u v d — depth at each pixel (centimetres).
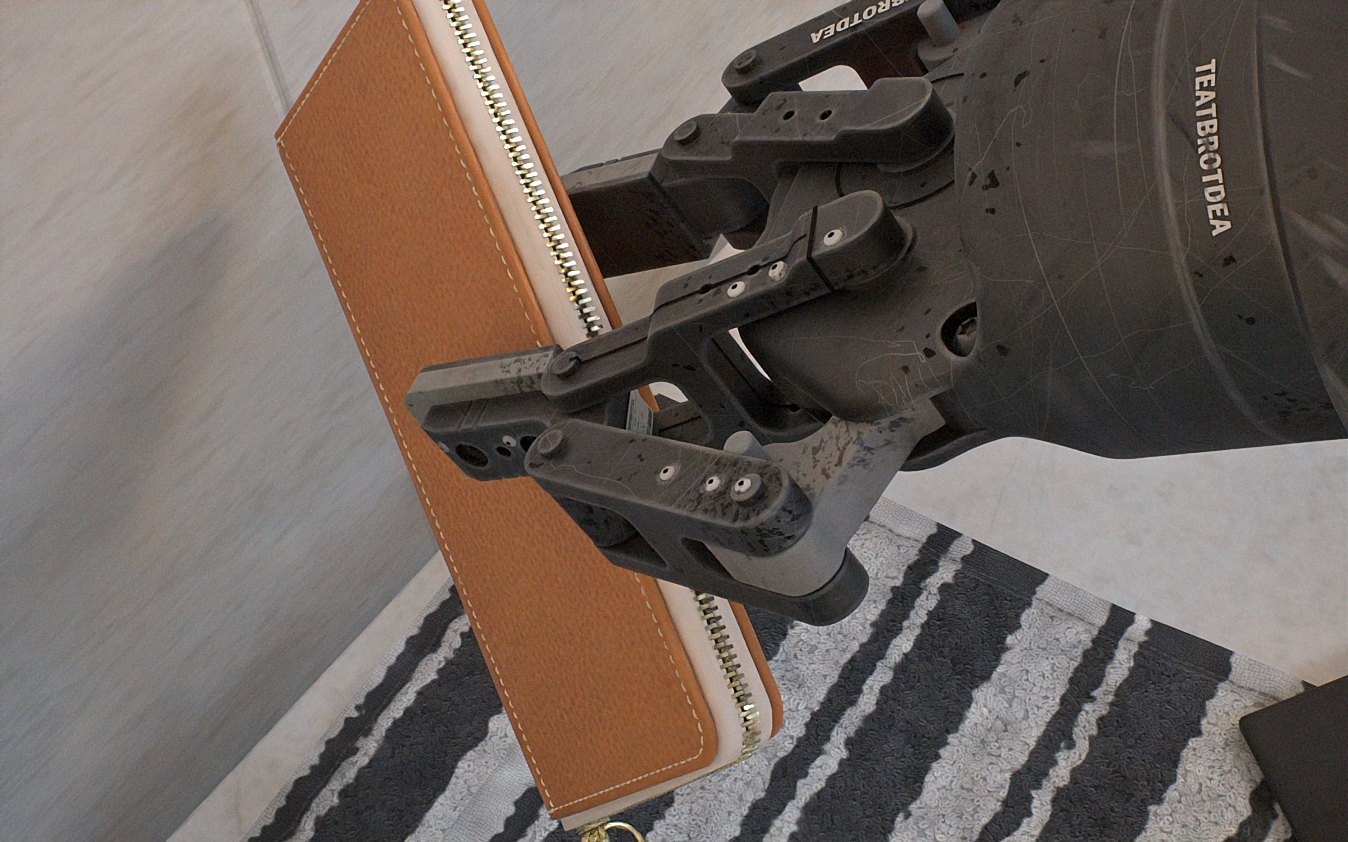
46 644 47.2
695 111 60.7
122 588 48.6
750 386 32.5
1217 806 47.3
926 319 28.4
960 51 34.1
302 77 44.8
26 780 49.2
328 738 50.3
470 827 48.6
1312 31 22.5
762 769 48.8
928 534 52.3
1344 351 23.1
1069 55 26.2
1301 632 50.2
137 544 48.2
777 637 50.9
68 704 49.1
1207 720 48.6
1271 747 47.5
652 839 48.0
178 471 48.1
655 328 31.2
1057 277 26.2
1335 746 47.1
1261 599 50.8
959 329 27.9
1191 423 27.0
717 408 32.1
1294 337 24.8
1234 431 27.0
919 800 48.0
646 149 59.3
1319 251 22.7
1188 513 52.5
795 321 30.2
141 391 45.5
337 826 48.9
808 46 35.7
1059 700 49.2
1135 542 52.1
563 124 54.8
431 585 53.2
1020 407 27.9
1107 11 26.2
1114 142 25.4
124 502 47.0
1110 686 49.3
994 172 26.5
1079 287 26.1
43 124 39.1
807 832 47.8
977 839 47.3
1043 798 47.8
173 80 41.5
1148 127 25.1
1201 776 47.7
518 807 48.8
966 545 52.0
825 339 29.4
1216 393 26.2
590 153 56.8
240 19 42.3
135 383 45.2
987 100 26.8
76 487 45.3
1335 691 47.8
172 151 42.5
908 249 29.7
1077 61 26.1
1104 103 25.6
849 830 47.7
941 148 31.0
